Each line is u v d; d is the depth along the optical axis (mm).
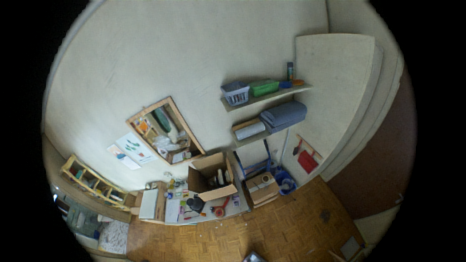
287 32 497
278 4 356
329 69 406
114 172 844
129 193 1183
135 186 1129
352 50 210
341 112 430
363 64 189
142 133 677
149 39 356
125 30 256
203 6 327
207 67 564
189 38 430
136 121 604
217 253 836
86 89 301
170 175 1066
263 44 540
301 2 326
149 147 765
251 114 875
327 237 560
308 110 735
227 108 554
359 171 582
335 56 324
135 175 973
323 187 1148
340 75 351
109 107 469
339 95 409
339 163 900
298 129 956
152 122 655
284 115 644
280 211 1151
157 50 413
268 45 548
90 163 627
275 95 544
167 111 645
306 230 789
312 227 783
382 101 267
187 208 906
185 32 402
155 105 583
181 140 830
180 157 952
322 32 491
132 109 556
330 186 1077
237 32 467
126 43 308
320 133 667
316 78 535
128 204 1039
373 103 364
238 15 398
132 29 274
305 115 718
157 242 935
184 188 1124
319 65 462
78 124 365
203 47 484
